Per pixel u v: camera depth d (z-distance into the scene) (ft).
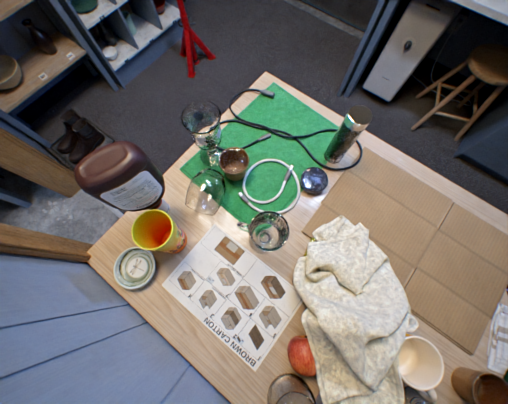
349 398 1.324
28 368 0.787
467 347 1.542
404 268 1.698
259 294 1.678
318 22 6.530
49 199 5.036
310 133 2.066
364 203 1.850
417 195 1.865
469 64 4.174
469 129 5.409
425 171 1.953
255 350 1.572
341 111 5.623
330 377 1.352
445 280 1.669
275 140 2.050
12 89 4.534
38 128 5.591
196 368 1.548
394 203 1.847
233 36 6.412
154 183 1.380
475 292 1.642
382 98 5.406
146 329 1.560
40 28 4.785
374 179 1.911
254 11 6.696
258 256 1.761
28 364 0.789
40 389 0.747
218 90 5.862
